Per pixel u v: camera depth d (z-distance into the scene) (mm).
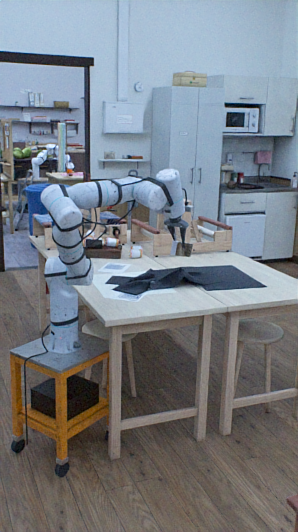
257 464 2571
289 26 6023
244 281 2921
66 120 12502
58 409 2360
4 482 2407
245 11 5887
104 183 2213
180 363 3602
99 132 5632
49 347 2497
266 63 6134
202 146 5550
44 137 12608
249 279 2960
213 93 5448
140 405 3067
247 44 5992
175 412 2656
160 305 2526
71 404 2482
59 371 2307
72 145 12472
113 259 3328
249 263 3310
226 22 5840
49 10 5166
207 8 5724
